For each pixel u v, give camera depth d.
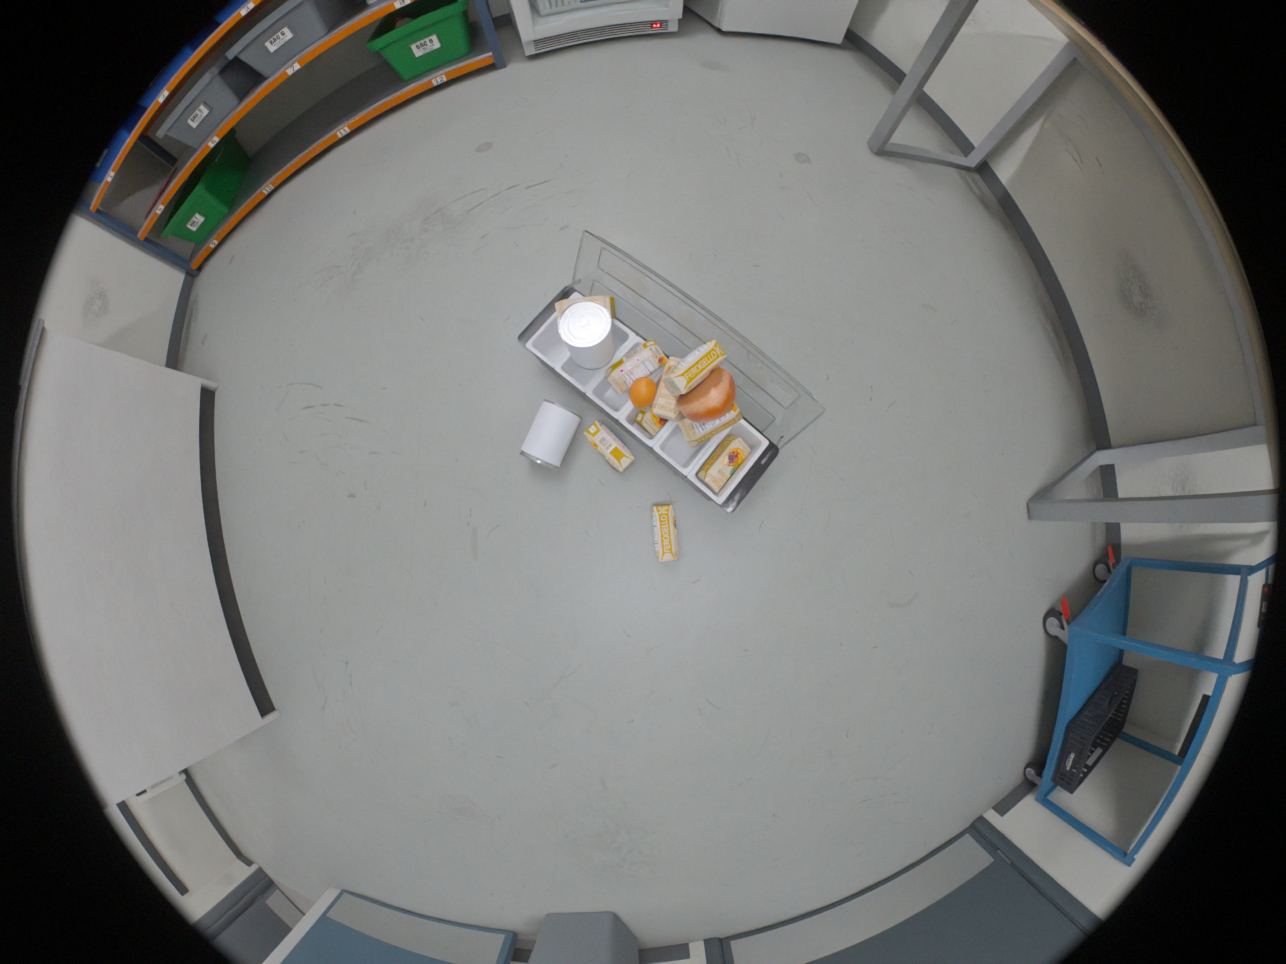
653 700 0.734
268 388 0.771
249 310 0.787
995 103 0.493
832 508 0.751
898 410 0.761
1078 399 0.764
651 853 0.710
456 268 0.780
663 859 0.709
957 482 0.753
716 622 0.742
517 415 0.762
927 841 0.694
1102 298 0.539
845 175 0.794
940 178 0.801
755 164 0.794
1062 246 0.618
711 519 0.751
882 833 0.703
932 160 0.789
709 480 0.676
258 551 0.749
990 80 0.426
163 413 0.513
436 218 0.789
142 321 0.512
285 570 0.747
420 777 0.720
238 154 0.616
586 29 0.738
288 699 0.727
